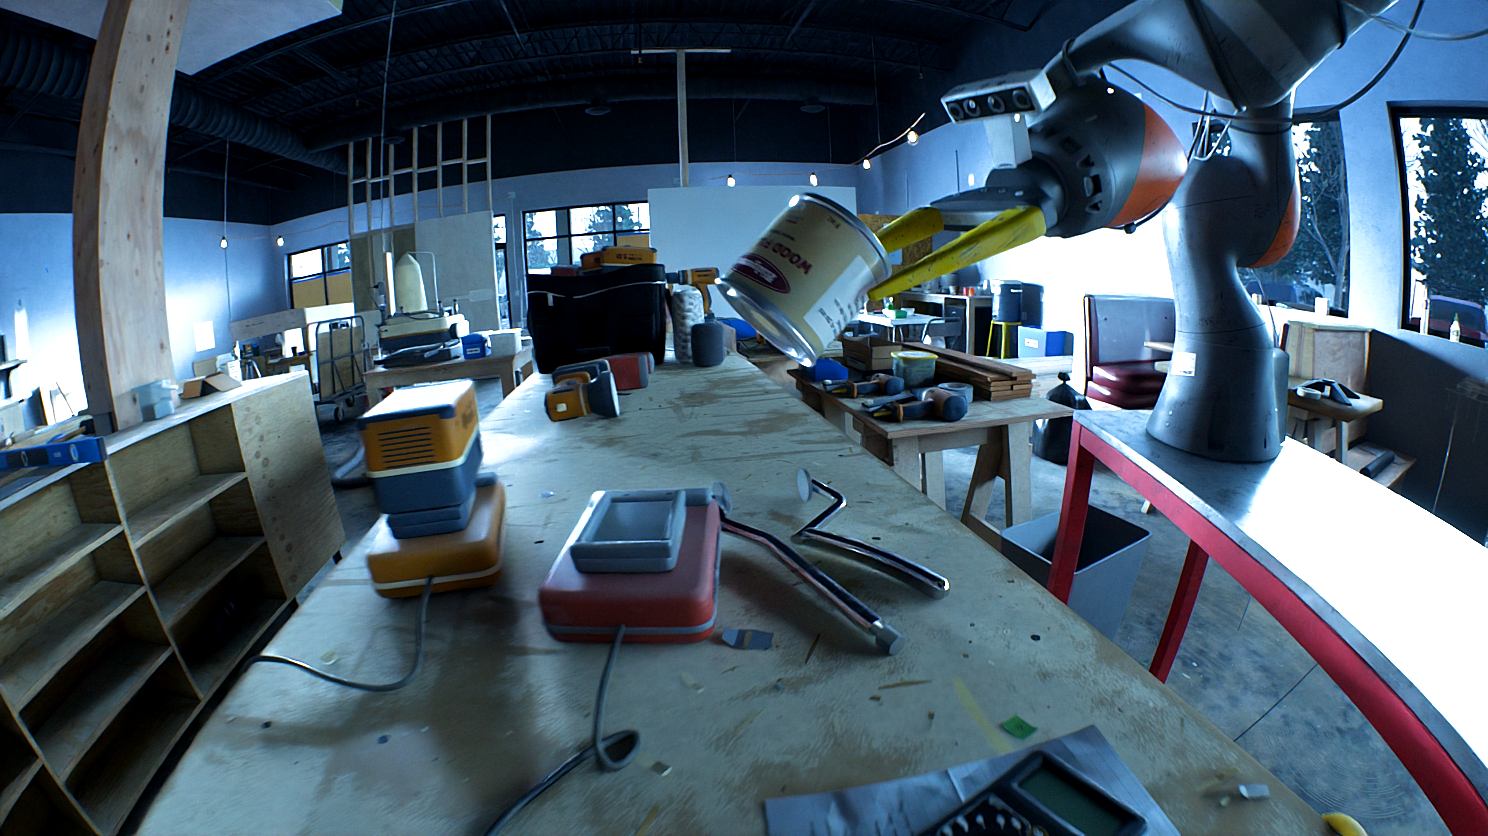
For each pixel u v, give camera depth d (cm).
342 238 808.5
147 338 112.4
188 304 537.6
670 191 366.7
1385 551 28.8
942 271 29.6
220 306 624.1
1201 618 149.5
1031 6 443.3
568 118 857.0
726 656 32.2
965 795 20.1
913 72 722.2
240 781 15.9
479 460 48.3
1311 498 43.1
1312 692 95.8
